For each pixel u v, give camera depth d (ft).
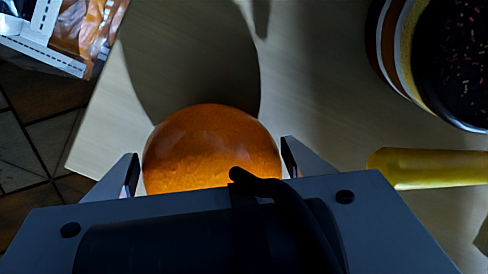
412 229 0.393
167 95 0.840
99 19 1.765
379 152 0.677
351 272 0.349
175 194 0.475
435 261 0.354
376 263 0.356
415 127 0.885
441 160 0.689
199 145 0.644
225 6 0.786
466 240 0.989
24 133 3.785
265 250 0.302
